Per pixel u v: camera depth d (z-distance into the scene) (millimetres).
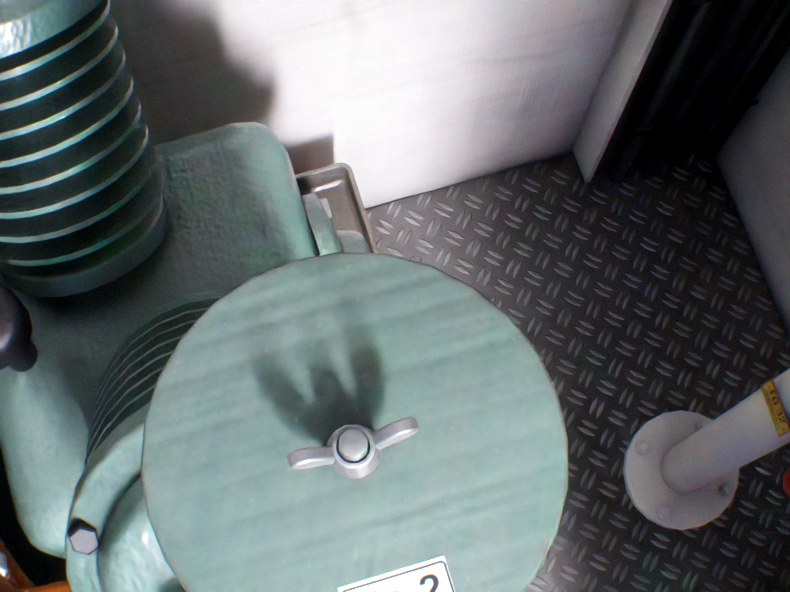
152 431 310
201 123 1107
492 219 1461
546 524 304
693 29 1096
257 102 1103
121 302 687
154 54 958
